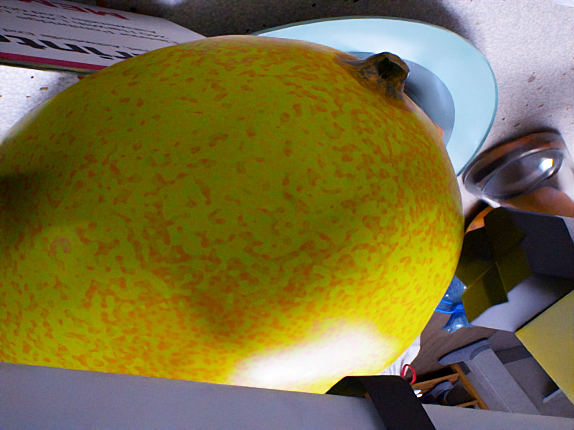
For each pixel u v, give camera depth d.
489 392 4.134
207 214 0.101
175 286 0.103
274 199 0.102
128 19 0.231
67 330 0.109
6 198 0.114
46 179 0.109
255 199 0.102
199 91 0.107
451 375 4.197
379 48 0.285
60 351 0.111
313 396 0.079
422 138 0.118
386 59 0.118
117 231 0.103
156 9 0.251
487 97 0.340
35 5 0.211
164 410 0.072
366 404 0.080
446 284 0.124
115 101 0.111
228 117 0.104
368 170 0.107
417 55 0.297
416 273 0.114
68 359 0.112
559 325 0.123
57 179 0.108
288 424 0.075
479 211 0.479
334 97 0.109
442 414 0.082
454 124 0.351
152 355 0.108
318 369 0.114
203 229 0.102
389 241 0.109
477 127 0.359
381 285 0.110
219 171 0.102
